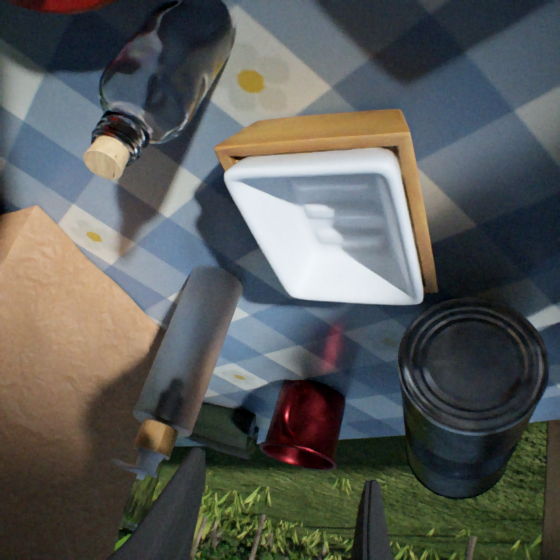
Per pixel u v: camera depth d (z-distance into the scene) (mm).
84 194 383
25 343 397
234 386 657
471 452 336
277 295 431
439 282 356
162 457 353
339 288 314
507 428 302
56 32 259
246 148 245
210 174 326
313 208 288
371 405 586
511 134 240
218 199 345
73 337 446
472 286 349
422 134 256
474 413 310
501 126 238
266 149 243
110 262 464
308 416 542
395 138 217
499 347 332
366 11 209
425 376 334
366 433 679
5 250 421
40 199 406
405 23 209
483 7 193
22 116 324
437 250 328
